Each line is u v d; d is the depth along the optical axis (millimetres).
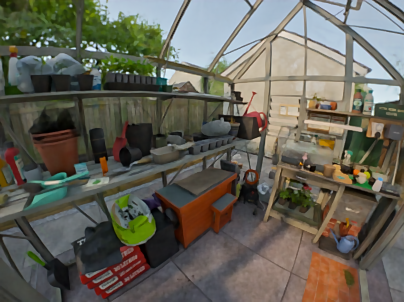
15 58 342
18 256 594
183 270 921
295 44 2503
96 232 746
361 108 917
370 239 684
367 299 436
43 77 392
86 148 810
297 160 1194
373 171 868
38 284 491
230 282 823
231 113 2136
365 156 995
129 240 735
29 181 423
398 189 1580
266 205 1762
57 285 496
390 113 689
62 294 508
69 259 786
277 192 1889
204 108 1691
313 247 1024
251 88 3577
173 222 1006
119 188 1916
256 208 1645
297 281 750
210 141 1257
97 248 669
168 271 901
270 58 1537
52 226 1050
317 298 582
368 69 1671
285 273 838
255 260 1000
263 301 655
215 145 1247
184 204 978
